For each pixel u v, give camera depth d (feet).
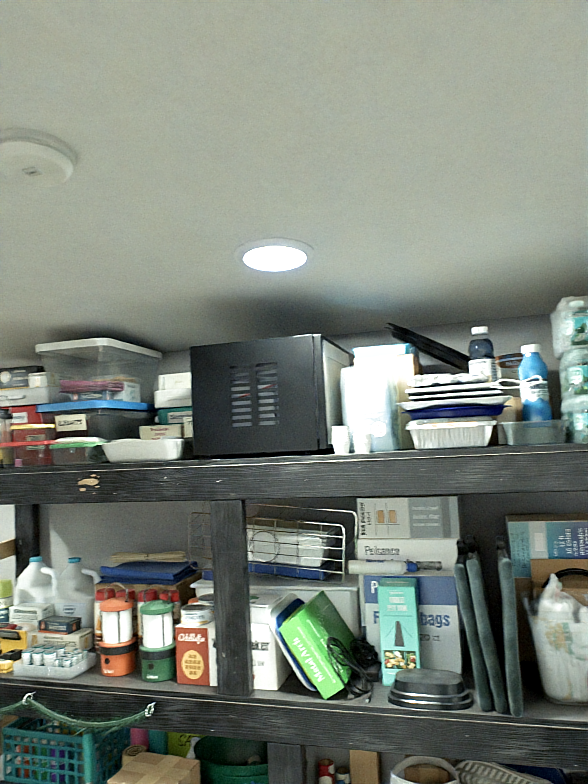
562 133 3.173
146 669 5.451
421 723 4.598
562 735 4.315
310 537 6.019
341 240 4.436
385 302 5.850
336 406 5.424
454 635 5.291
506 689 4.892
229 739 6.694
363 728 4.720
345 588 5.777
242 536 5.113
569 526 5.438
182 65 2.624
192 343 7.192
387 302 5.851
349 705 4.760
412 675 4.809
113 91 2.779
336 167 3.461
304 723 4.856
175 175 3.508
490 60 2.631
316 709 4.831
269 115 2.980
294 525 6.250
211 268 4.912
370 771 6.198
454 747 4.519
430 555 5.619
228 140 3.179
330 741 4.787
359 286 5.398
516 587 5.525
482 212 4.043
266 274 5.067
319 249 4.587
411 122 3.059
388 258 4.785
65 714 5.425
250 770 5.859
